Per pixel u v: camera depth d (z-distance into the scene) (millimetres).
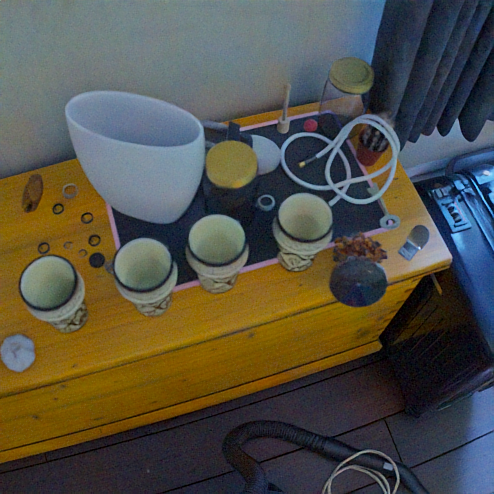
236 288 822
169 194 762
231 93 986
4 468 1180
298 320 923
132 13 762
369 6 898
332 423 1281
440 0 775
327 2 863
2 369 741
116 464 1208
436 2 783
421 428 1281
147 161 704
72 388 858
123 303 801
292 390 1323
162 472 1206
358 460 1205
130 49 820
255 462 988
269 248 854
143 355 773
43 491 1163
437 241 878
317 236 814
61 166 913
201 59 889
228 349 935
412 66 904
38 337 768
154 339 778
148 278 800
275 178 918
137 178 736
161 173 721
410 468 1252
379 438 1267
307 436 1222
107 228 860
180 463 1219
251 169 755
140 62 850
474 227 941
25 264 822
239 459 1017
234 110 1029
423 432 1276
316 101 1084
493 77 955
